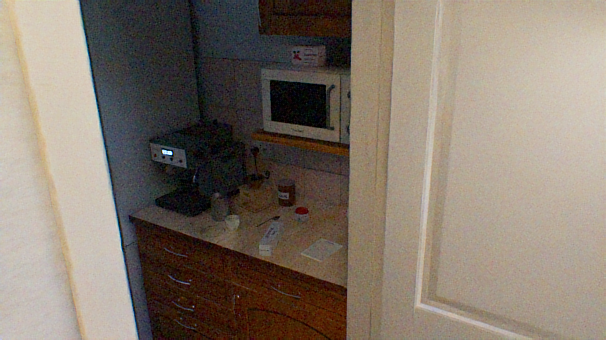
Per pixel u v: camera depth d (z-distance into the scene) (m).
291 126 1.807
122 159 2.157
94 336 0.516
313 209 2.243
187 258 2.110
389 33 1.155
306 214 2.105
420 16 1.060
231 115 2.475
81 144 0.463
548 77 0.964
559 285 1.081
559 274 1.074
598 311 1.053
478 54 1.023
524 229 1.085
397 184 1.221
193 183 2.173
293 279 1.792
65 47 0.433
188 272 2.135
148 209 2.273
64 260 0.482
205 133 2.262
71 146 0.455
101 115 2.030
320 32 1.703
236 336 2.100
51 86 0.428
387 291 1.343
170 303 2.291
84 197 0.476
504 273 1.143
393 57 1.123
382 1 1.135
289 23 1.760
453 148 1.116
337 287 1.660
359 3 1.173
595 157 0.963
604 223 0.992
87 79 0.457
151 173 2.317
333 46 2.047
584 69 0.927
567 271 1.062
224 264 1.983
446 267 1.223
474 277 1.189
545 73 0.965
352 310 1.493
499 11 0.975
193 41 2.469
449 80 1.078
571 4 0.906
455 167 1.128
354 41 1.211
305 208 2.121
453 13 1.031
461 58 1.044
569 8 0.909
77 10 0.437
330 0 1.645
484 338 1.223
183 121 2.441
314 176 2.307
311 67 1.789
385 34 1.162
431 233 1.225
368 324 1.461
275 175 2.439
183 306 2.241
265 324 1.961
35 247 0.454
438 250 1.222
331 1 1.644
